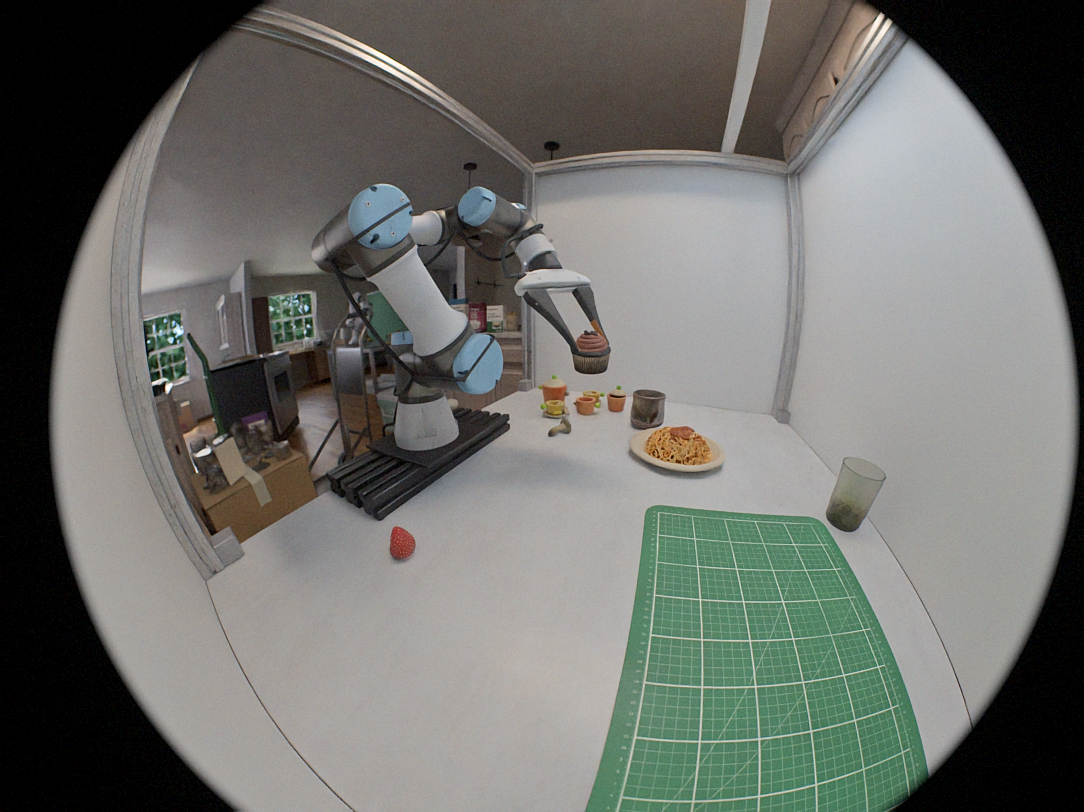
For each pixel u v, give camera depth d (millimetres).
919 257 184
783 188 578
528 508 414
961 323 130
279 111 508
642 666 186
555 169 777
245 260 2330
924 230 155
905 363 256
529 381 1043
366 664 163
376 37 364
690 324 846
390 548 288
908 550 197
